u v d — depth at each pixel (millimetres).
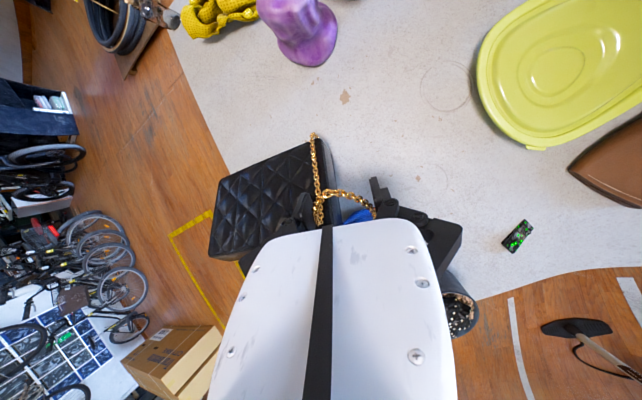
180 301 2276
